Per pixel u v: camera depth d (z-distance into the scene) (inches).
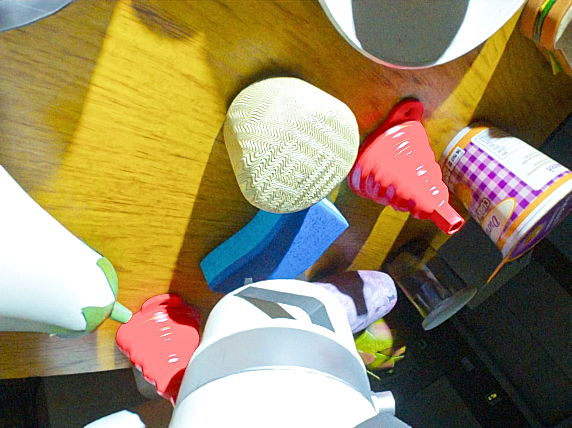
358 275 14.28
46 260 5.02
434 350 148.11
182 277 10.12
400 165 9.36
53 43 4.48
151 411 13.46
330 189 7.35
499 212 10.54
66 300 5.68
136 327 10.13
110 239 7.74
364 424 3.48
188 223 8.66
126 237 7.95
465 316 145.57
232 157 6.43
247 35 5.96
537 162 10.11
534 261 125.15
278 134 5.62
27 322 5.12
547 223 10.72
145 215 7.78
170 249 9.01
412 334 156.05
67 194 6.38
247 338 4.56
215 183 8.16
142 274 9.15
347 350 4.92
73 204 6.61
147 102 5.95
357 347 17.42
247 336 4.59
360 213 12.53
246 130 5.90
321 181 6.96
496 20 7.60
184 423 3.74
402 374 135.37
